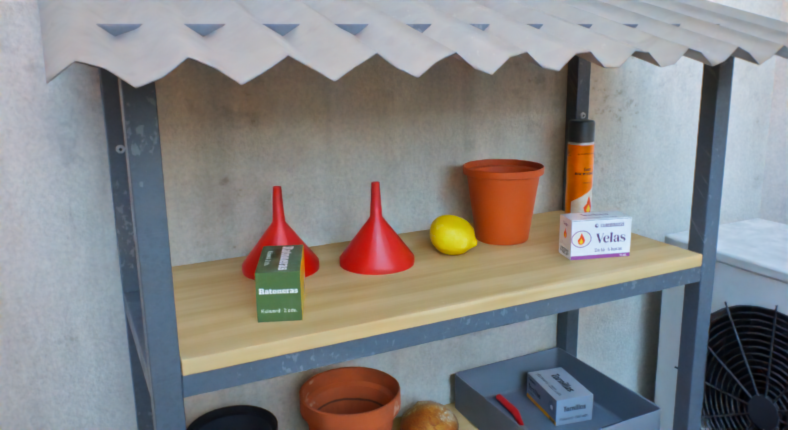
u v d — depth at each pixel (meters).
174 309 0.696
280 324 0.798
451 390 1.292
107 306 0.986
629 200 1.401
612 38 0.765
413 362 1.241
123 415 1.026
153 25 0.615
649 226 1.441
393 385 1.088
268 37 0.598
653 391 1.549
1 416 0.951
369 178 1.131
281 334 0.770
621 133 1.356
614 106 1.334
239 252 1.057
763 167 1.567
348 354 0.799
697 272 1.042
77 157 0.930
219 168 1.018
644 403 1.163
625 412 1.207
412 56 0.641
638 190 1.407
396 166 1.149
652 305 1.492
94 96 0.925
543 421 1.219
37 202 0.919
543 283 0.921
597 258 1.024
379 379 1.118
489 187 1.066
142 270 0.674
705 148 1.012
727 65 0.981
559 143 1.292
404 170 1.157
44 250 0.935
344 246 1.102
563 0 1.013
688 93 1.416
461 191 1.216
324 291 0.902
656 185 1.427
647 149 1.395
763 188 1.576
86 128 0.928
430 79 1.145
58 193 0.929
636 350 1.497
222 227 1.038
